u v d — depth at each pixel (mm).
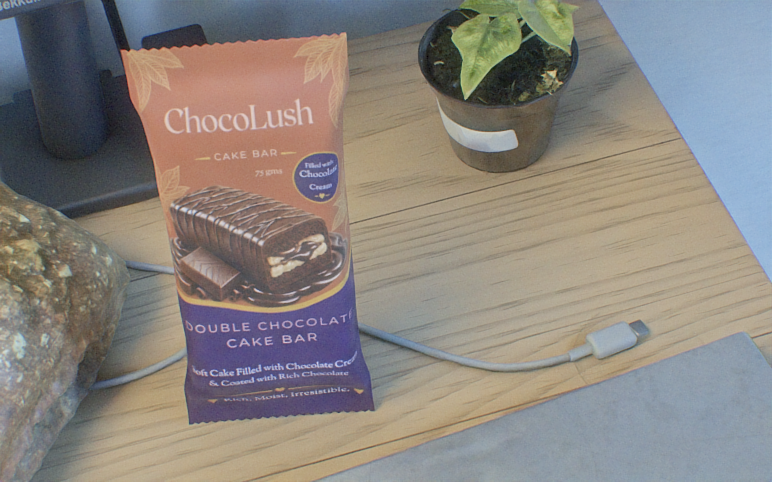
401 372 811
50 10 832
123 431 797
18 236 778
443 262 853
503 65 866
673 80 1108
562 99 921
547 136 885
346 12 1000
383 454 782
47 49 848
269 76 667
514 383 804
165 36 908
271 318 741
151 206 887
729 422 751
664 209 868
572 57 860
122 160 895
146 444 792
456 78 865
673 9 1068
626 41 1075
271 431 793
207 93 668
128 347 829
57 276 776
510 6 857
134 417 802
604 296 834
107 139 905
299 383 774
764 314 821
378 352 819
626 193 876
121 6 953
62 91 867
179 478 779
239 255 717
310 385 777
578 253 852
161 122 672
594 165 889
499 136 863
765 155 1178
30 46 850
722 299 829
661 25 1074
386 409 798
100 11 951
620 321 816
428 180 888
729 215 863
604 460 742
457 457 747
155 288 852
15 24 940
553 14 832
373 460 749
